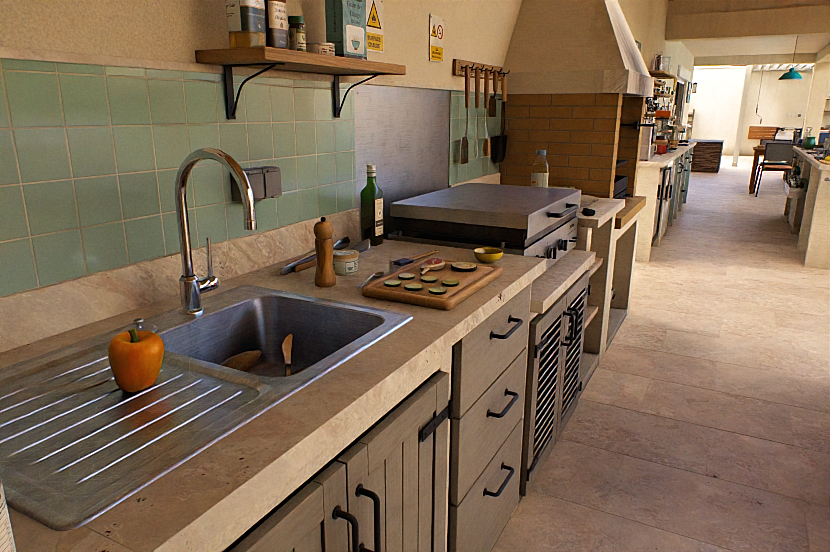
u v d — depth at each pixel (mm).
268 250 1714
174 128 1389
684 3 8683
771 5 8207
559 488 2190
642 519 2026
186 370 1041
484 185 2581
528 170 3251
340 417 895
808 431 2588
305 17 1755
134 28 1277
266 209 1701
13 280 1116
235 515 715
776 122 17880
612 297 3759
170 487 713
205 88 1453
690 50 12417
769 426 2627
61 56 1134
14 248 1110
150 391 963
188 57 1409
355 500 1006
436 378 1271
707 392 2943
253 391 965
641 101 3669
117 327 1233
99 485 723
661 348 3485
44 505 676
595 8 3116
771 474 2280
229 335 1363
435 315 1314
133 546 617
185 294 1294
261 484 750
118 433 839
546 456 2280
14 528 642
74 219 1205
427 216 2024
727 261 5510
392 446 1103
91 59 1186
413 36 2325
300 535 874
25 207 1118
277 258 1753
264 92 1633
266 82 1634
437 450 1300
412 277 1511
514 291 1582
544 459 2256
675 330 3772
